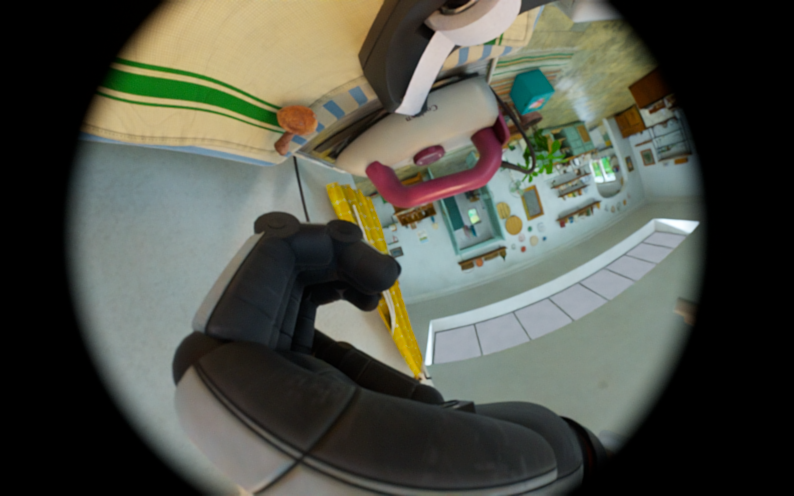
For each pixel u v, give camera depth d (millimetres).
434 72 76
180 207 106
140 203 60
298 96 105
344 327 310
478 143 187
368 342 358
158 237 78
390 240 4349
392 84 82
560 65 613
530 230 3204
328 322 278
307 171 374
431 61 68
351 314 348
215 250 141
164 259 80
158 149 75
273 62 64
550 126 2273
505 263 3501
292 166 326
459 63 110
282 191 282
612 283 1295
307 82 95
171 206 95
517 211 3281
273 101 97
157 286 66
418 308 3793
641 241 1175
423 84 82
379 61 72
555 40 381
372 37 64
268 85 80
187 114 55
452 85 147
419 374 457
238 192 191
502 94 1191
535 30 367
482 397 1073
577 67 560
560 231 2909
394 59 70
